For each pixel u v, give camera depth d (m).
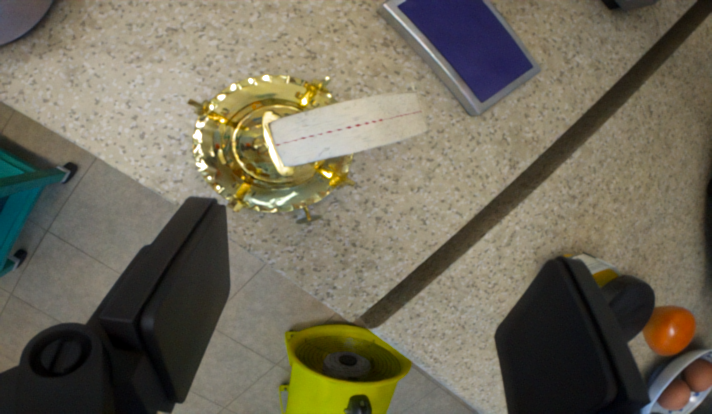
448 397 1.553
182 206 0.070
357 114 0.136
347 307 0.266
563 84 0.174
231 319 1.295
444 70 0.168
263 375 1.435
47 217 1.060
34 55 0.161
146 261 0.059
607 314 0.054
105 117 0.188
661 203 0.217
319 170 0.186
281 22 0.162
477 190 0.219
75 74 0.171
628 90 0.176
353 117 0.137
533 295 0.072
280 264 0.246
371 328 0.283
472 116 0.192
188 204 0.071
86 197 1.036
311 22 0.162
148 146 0.200
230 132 0.169
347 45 0.170
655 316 0.218
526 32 0.157
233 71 0.178
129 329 0.052
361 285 0.257
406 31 0.156
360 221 0.231
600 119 0.191
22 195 0.819
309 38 0.167
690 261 0.247
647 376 0.330
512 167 0.209
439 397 1.550
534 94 0.180
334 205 0.225
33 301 1.218
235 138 0.160
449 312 0.271
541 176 0.219
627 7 0.123
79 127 0.190
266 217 0.228
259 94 0.164
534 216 0.229
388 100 0.140
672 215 0.223
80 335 0.054
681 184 0.206
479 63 0.162
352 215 0.229
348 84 0.183
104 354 0.051
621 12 0.136
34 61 0.163
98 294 1.219
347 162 0.187
